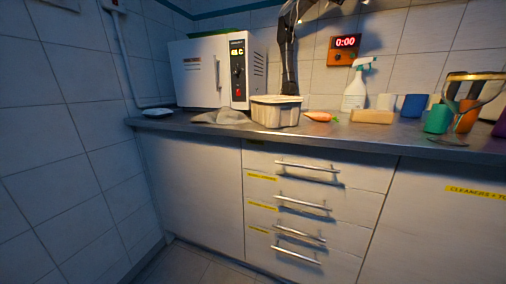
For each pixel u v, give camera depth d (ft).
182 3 3.300
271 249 2.389
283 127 1.830
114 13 2.151
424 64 2.495
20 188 1.623
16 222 1.623
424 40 2.412
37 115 1.674
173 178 2.684
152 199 3.104
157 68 2.903
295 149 1.735
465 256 1.479
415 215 1.518
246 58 2.255
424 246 1.581
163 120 2.292
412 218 1.536
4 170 1.524
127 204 2.659
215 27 3.467
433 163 1.336
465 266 1.506
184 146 2.338
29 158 1.656
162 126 2.182
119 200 2.534
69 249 2.031
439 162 1.319
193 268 3.076
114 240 2.528
